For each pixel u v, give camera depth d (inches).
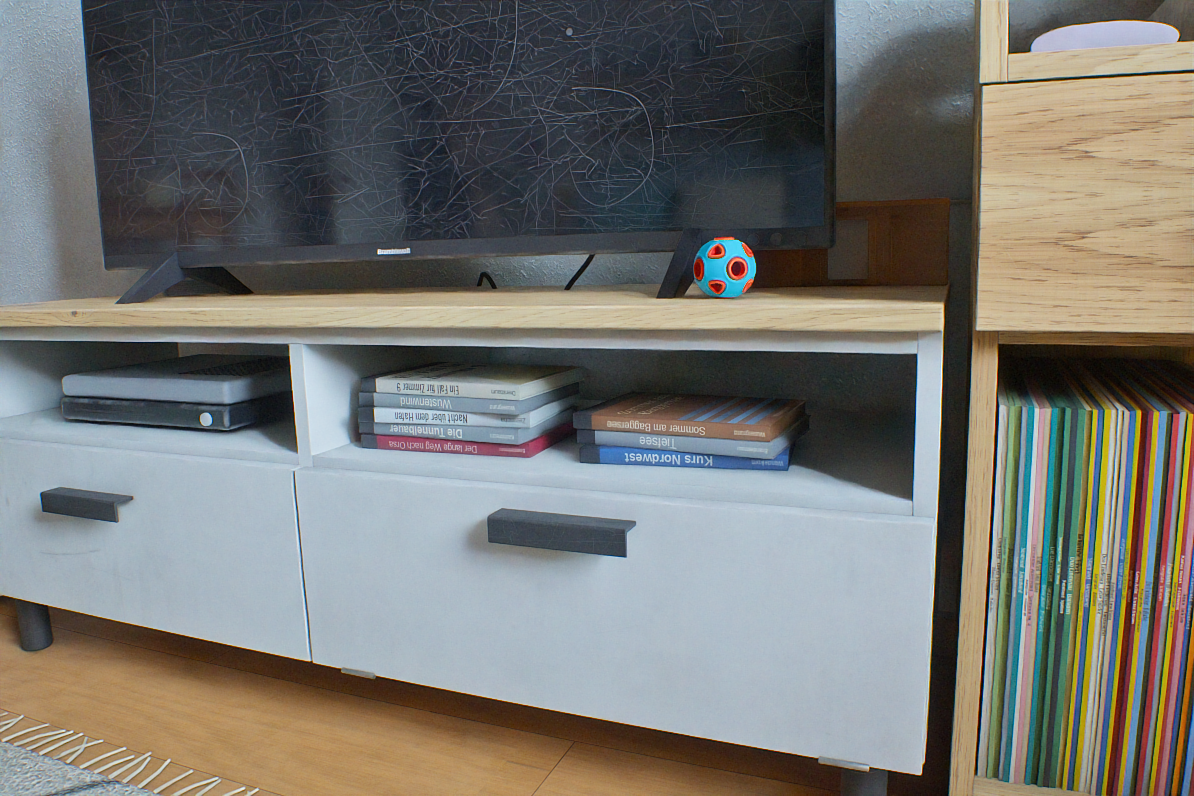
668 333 28.28
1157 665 25.32
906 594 25.92
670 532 28.51
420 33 36.38
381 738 37.07
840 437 35.20
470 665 32.44
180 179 42.68
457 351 44.60
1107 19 36.43
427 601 32.71
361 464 33.84
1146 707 25.60
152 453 37.73
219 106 41.04
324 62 38.41
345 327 32.22
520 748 36.10
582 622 30.31
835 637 26.97
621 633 29.80
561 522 28.96
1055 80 22.60
